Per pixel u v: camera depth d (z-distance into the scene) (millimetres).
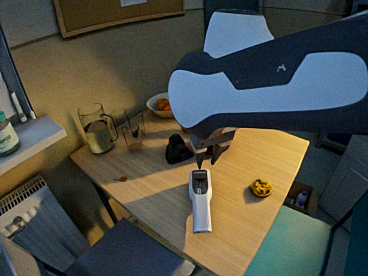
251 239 492
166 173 717
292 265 651
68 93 762
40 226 694
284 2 1729
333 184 1174
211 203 600
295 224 791
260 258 696
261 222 529
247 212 561
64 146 821
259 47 125
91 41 758
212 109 182
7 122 639
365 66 73
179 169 729
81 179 941
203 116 197
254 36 239
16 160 505
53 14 601
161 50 1074
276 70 115
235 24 248
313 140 1958
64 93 748
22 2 505
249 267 673
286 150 764
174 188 659
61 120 775
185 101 206
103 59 833
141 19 882
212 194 628
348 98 84
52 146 775
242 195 613
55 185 834
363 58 73
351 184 1048
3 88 577
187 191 645
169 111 941
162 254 747
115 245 783
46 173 784
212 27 272
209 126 200
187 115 213
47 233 725
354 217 580
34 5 539
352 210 629
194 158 770
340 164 1093
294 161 710
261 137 844
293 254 686
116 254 749
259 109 137
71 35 670
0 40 530
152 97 1084
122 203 619
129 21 839
